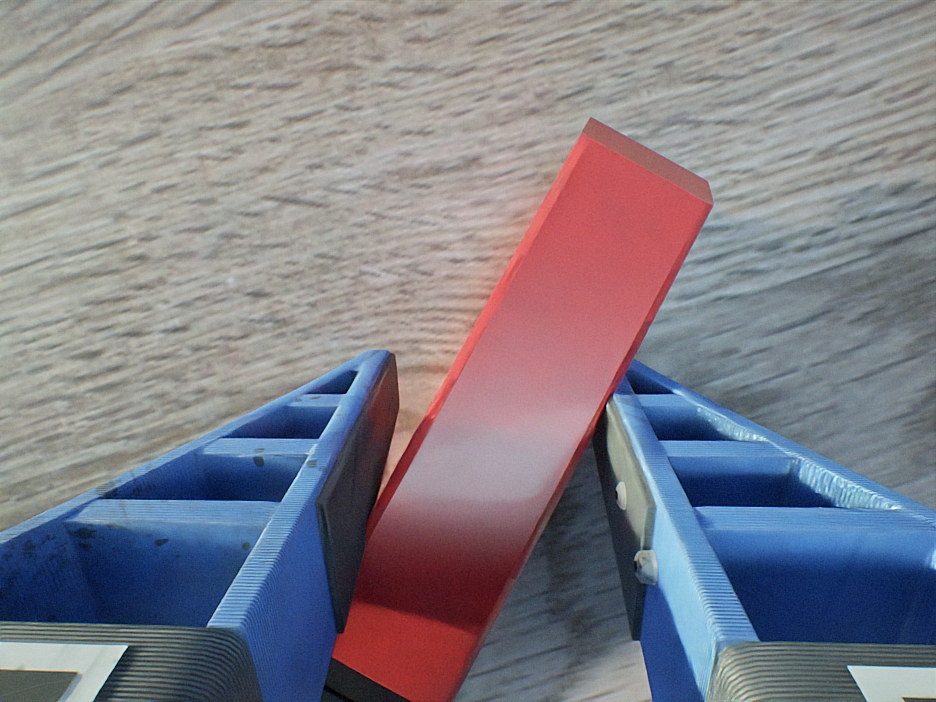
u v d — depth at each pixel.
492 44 0.114
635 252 0.087
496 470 0.084
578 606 0.123
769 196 0.113
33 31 0.118
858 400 0.116
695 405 0.082
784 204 0.113
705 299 0.116
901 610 0.059
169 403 0.124
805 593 0.059
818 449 0.117
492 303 0.086
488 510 0.083
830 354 0.115
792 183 0.113
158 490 0.070
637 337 0.086
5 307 0.124
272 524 0.059
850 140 0.112
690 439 0.084
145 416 0.125
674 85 0.112
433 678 0.081
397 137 0.116
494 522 0.083
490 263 0.118
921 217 0.112
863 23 0.110
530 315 0.086
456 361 0.086
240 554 0.061
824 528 0.056
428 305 0.119
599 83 0.113
